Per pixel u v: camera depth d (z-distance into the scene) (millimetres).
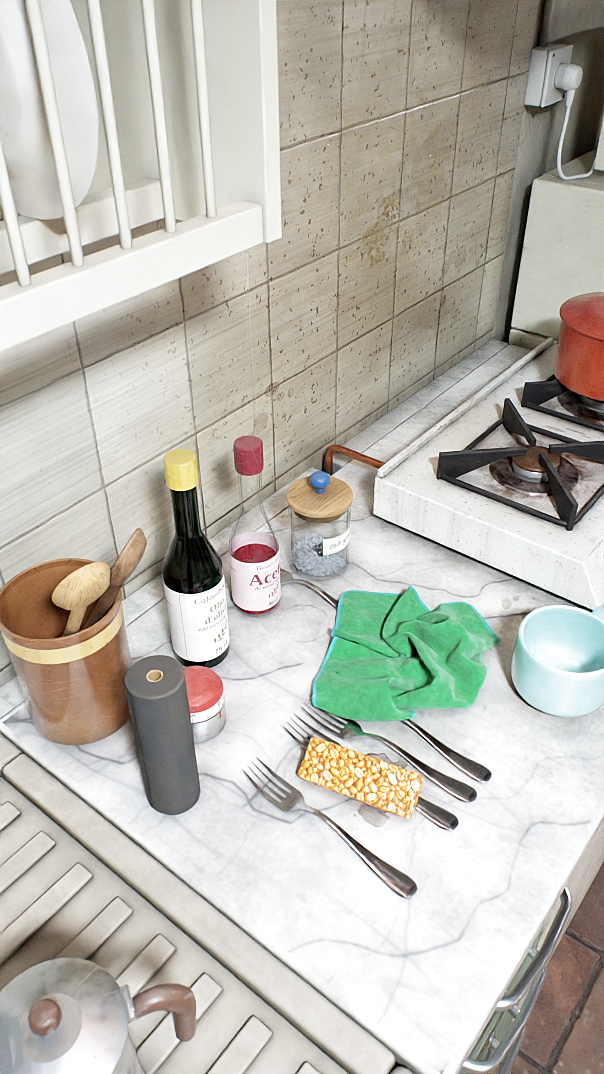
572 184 1450
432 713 909
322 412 1268
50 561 870
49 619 906
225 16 582
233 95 610
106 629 811
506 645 989
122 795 831
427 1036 654
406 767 854
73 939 730
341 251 1150
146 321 913
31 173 565
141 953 714
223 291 993
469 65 1227
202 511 1124
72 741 872
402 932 719
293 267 1080
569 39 1464
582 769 850
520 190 1538
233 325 1030
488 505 1080
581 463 1156
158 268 583
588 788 832
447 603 1042
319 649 988
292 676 954
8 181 479
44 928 738
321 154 1039
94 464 933
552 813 810
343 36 990
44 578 875
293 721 889
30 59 487
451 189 1320
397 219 1230
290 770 853
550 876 758
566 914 835
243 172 639
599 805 816
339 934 718
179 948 722
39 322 522
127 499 998
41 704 843
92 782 844
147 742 747
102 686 842
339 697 906
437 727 894
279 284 1071
